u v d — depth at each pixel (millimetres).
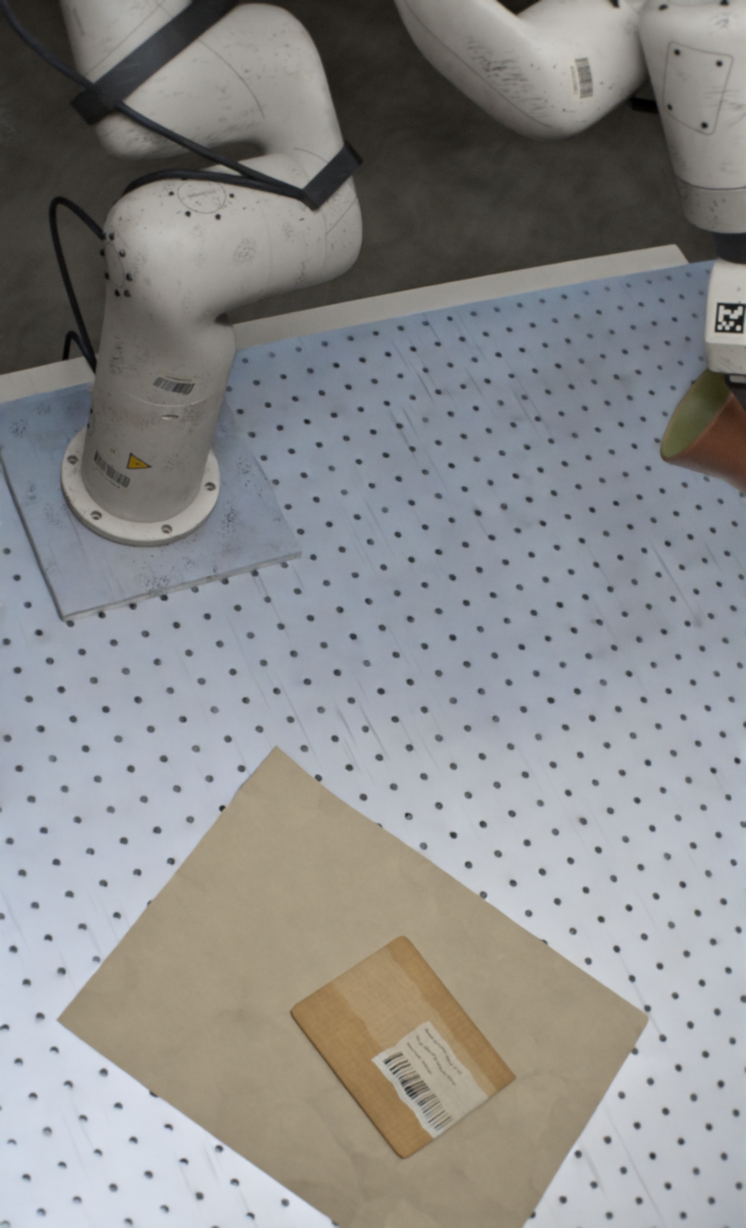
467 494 1315
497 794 1177
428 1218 998
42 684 1134
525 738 1207
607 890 1157
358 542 1263
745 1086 1100
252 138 1019
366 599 1240
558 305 1457
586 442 1376
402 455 1319
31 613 1161
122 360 1054
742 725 1262
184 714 1149
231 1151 993
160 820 1102
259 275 996
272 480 1275
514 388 1389
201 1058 1020
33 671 1137
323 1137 1012
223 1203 973
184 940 1059
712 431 940
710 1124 1079
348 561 1252
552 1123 1052
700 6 758
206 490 1230
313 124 1000
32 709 1122
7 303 2207
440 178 2555
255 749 1148
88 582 1174
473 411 1363
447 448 1335
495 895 1134
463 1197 1011
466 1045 1065
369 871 1119
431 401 1358
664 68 781
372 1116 1023
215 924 1072
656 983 1127
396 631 1229
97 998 1024
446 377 1376
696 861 1187
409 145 2581
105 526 1191
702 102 782
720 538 1358
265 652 1192
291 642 1202
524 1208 1014
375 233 2450
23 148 2376
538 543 1306
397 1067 1045
